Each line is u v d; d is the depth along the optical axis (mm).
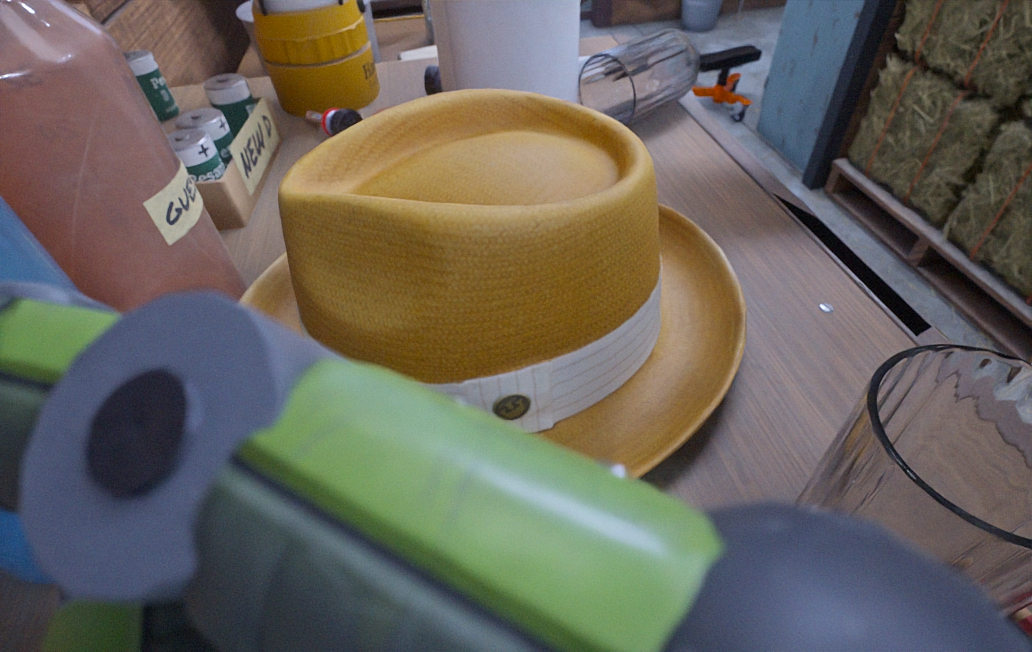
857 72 1701
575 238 217
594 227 220
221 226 408
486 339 230
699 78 2754
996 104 1367
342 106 540
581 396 269
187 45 846
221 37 1004
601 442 263
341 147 260
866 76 1717
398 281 222
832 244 366
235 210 401
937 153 1547
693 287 333
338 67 517
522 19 387
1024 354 1389
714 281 325
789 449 259
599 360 263
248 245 395
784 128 2150
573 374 258
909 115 1599
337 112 483
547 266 218
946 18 1438
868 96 1770
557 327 239
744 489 245
